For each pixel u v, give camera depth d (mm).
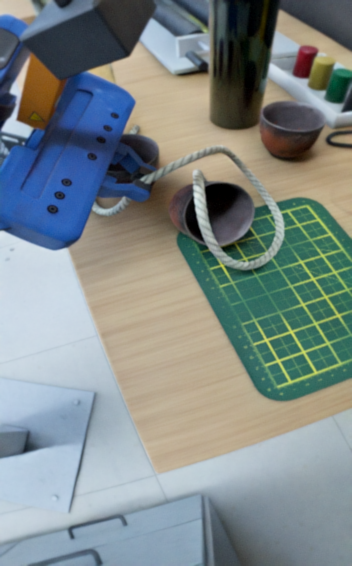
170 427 299
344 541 913
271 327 333
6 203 230
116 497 1015
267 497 992
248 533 944
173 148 455
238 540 936
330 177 419
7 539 960
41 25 137
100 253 384
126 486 1030
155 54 560
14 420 1129
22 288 1376
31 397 1164
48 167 254
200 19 572
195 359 326
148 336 338
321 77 478
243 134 462
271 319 336
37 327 1297
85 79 279
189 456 286
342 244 370
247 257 369
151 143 372
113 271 373
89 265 378
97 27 134
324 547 909
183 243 381
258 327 334
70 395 1163
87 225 403
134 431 1111
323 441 1060
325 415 295
